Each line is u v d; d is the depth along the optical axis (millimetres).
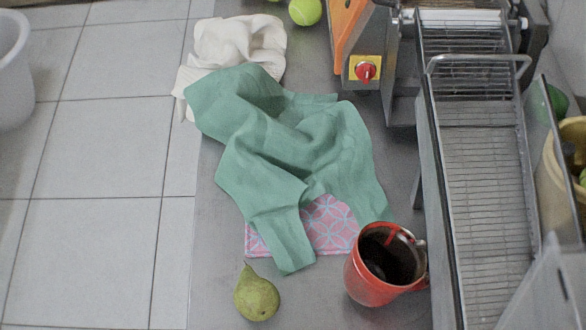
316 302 837
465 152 837
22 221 1833
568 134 843
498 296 776
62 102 2182
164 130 2086
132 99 2186
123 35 2431
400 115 1019
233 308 831
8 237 1792
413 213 934
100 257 1755
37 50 2386
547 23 856
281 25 1166
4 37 2076
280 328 811
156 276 1718
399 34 873
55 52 2373
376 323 816
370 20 951
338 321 818
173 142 2050
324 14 1258
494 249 773
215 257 884
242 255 886
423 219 927
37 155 2014
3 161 1996
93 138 2064
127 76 2268
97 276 1713
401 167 993
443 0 1049
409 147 1021
